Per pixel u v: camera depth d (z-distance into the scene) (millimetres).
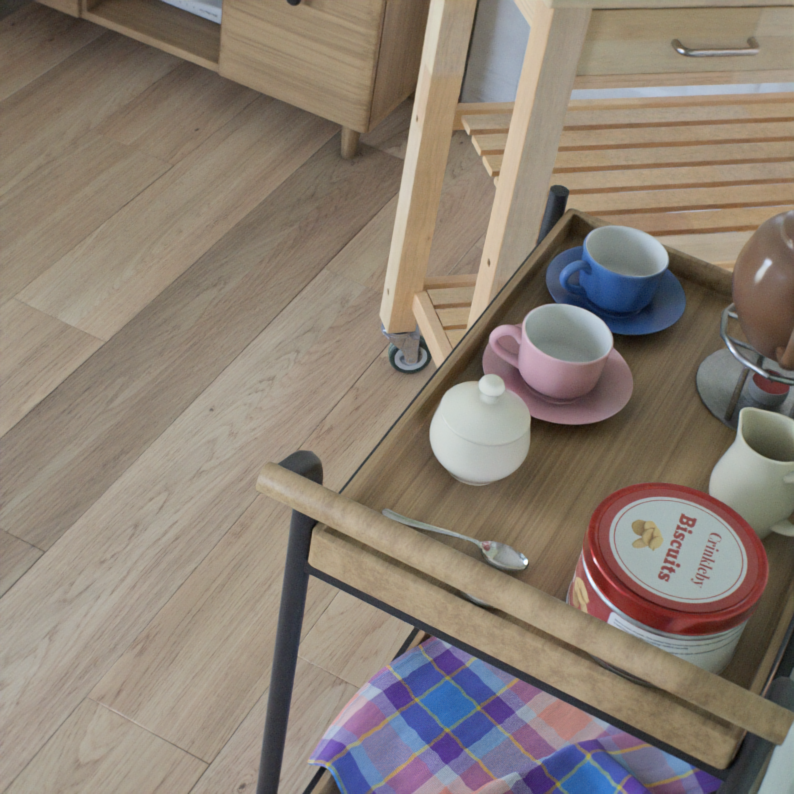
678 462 1395
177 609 2098
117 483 2256
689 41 1780
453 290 2400
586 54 1754
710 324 1553
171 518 2219
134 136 2924
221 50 2888
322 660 2066
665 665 1049
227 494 2268
